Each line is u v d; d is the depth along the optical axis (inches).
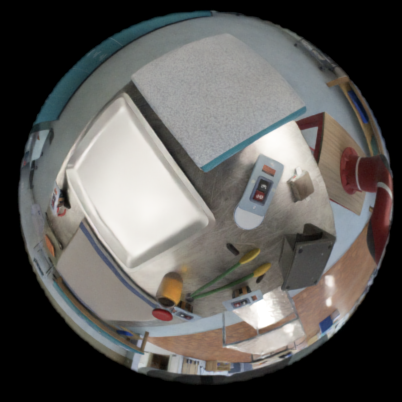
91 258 15.16
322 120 16.24
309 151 11.50
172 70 6.98
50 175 48.26
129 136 11.75
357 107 23.69
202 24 28.29
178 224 13.41
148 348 91.80
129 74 37.76
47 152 45.07
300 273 9.98
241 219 12.98
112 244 13.69
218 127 7.84
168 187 12.68
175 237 13.30
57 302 28.44
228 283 14.99
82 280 17.00
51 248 16.10
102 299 17.66
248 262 14.24
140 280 15.55
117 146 11.97
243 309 47.78
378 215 6.19
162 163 12.13
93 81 36.94
